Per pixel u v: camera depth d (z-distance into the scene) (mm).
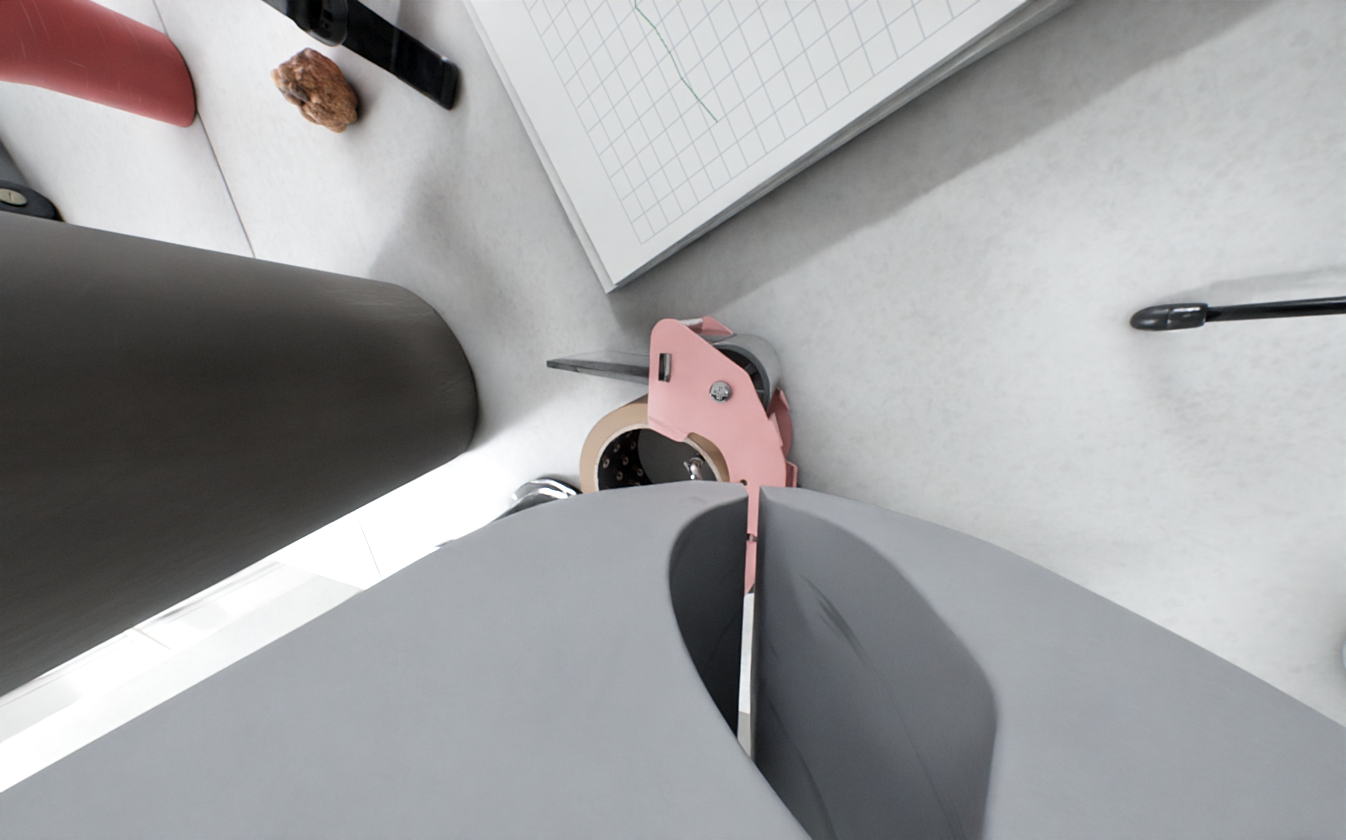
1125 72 123
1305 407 133
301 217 282
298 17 150
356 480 206
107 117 328
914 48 126
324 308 189
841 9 129
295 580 2436
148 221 358
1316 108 112
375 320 212
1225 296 131
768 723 63
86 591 125
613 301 214
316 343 178
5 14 210
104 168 356
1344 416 130
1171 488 153
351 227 267
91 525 119
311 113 217
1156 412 147
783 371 193
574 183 182
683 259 192
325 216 273
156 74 261
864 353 177
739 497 60
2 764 1369
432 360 238
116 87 252
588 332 226
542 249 219
